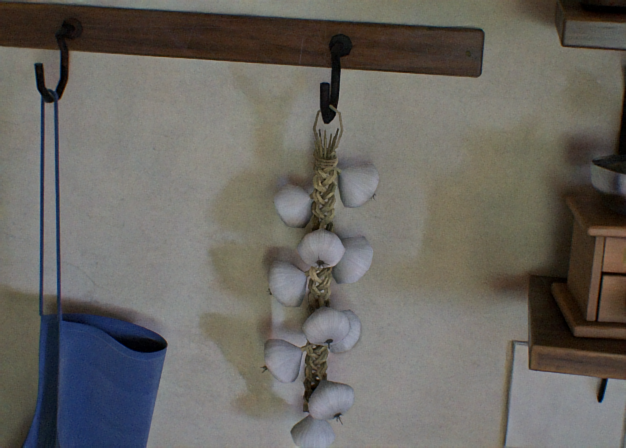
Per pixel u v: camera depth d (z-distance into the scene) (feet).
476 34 3.872
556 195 4.031
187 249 4.333
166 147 4.243
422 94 4.023
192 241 4.321
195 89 4.165
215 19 4.018
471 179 4.070
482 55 3.897
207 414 4.499
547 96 3.948
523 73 3.942
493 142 4.022
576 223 3.755
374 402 4.359
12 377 4.612
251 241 4.279
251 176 4.213
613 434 4.186
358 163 4.129
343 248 3.821
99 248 4.397
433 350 4.262
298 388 4.400
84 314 4.271
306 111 4.113
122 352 4.143
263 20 3.990
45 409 4.322
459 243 4.139
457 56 3.902
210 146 4.211
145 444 4.389
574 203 3.689
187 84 4.166
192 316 4.401
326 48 3.975
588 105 3.931
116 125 4.255
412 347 4.274
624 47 3.162
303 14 4.025
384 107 4.059
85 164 4.318
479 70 3.906
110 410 4.278
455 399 4.297
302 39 3.982
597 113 3.933
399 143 4.083
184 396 4.496
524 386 4.200
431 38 3.902
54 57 4.230
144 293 4.412
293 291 3.991
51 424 4.372
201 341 4.422
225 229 4.285
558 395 4.185
